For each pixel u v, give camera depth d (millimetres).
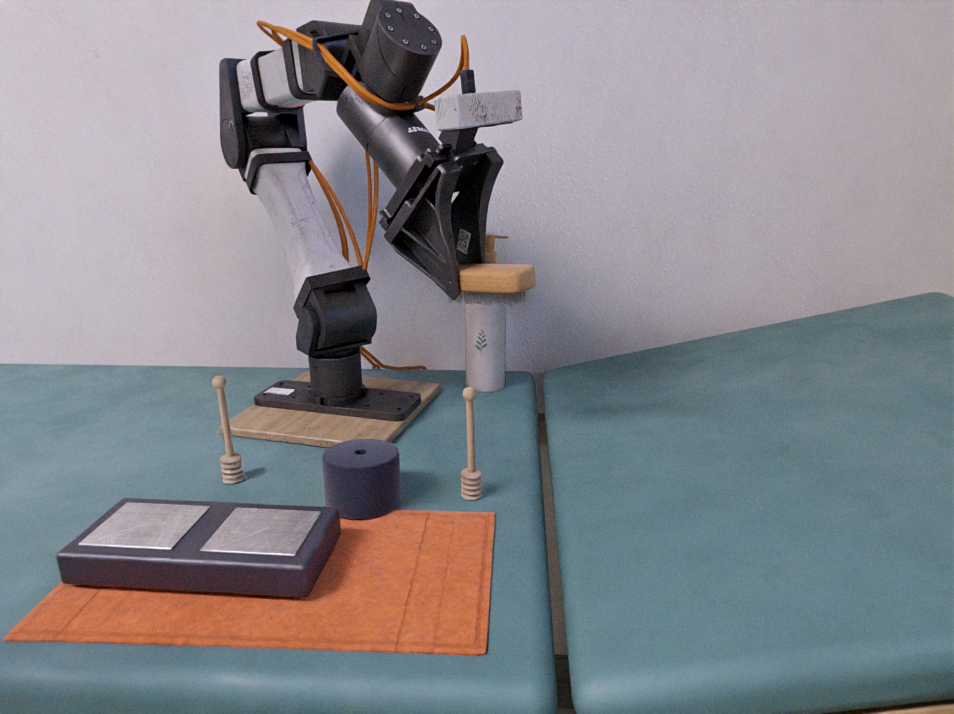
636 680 413
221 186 978
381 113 600
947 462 545
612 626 457
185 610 484
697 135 917
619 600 480
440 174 561
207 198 984
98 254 1021
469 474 625
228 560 486
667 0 868
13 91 953
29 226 1014
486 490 649
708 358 872
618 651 435
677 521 553
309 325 754
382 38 547
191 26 912
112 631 465
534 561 543
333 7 894
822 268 964
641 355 941
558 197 954
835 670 394
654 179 939
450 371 981
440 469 691
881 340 799
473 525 587
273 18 903
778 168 925
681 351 919
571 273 988
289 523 529
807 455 601
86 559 495
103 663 441
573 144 930
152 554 494
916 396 656
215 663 439
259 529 522
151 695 429
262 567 482
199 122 951
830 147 913
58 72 942
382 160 608
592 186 947
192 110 946
